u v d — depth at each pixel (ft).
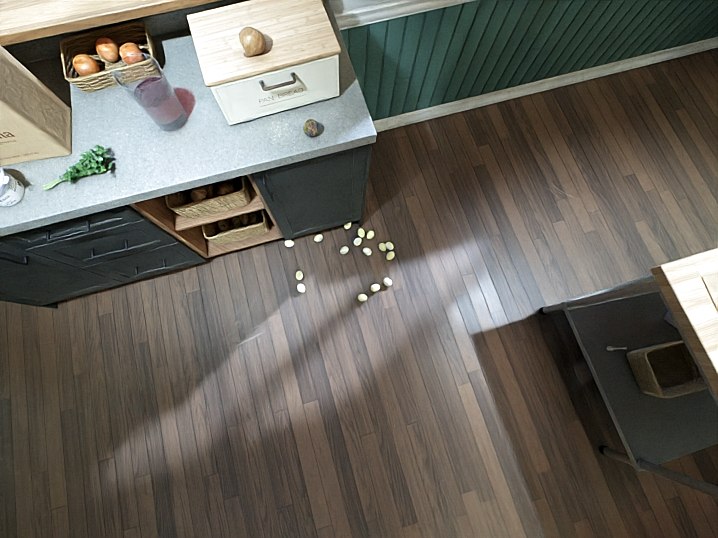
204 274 6.470
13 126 3.189
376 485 5.629
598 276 6.561
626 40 6.797
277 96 3.602
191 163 3.687
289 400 5.936
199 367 6.054
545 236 6.749
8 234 3.752
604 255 6.667
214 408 5.888
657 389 4.928
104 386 5.953
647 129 7.390
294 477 5.642
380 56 5.416
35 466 5.632
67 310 6.271
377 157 7.136
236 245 6.215
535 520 5.534
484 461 5.738
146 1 3.263
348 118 3.852
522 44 6.069
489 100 7.380
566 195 6.976
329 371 6.064
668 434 5.118
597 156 7.210
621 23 6.288
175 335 6.184
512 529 5.498
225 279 6.451
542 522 5.528
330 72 3.528
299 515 5.508
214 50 3.252
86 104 3.853
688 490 5.670
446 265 6.576
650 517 5.565
